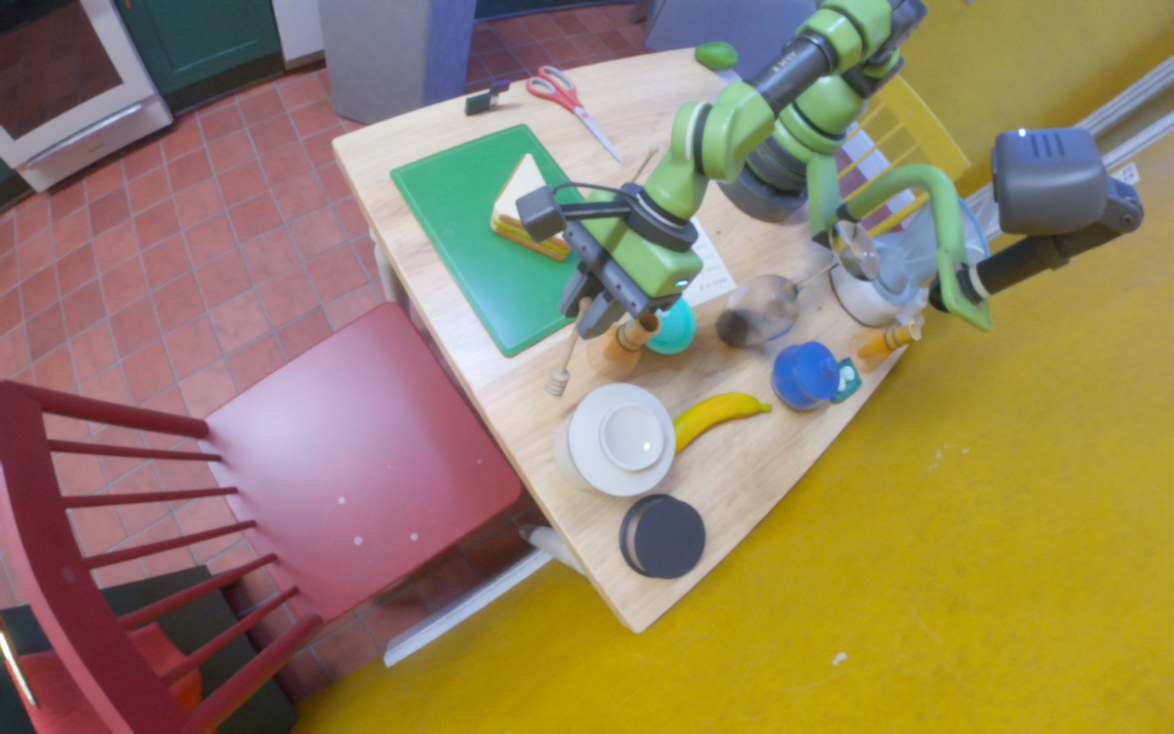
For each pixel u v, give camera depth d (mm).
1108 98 1053
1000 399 393
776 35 1370
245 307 1144
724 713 281
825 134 567
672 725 299
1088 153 168
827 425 607
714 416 528
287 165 1320
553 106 669
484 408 490
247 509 624
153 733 217
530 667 536
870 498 431
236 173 1261
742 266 659
